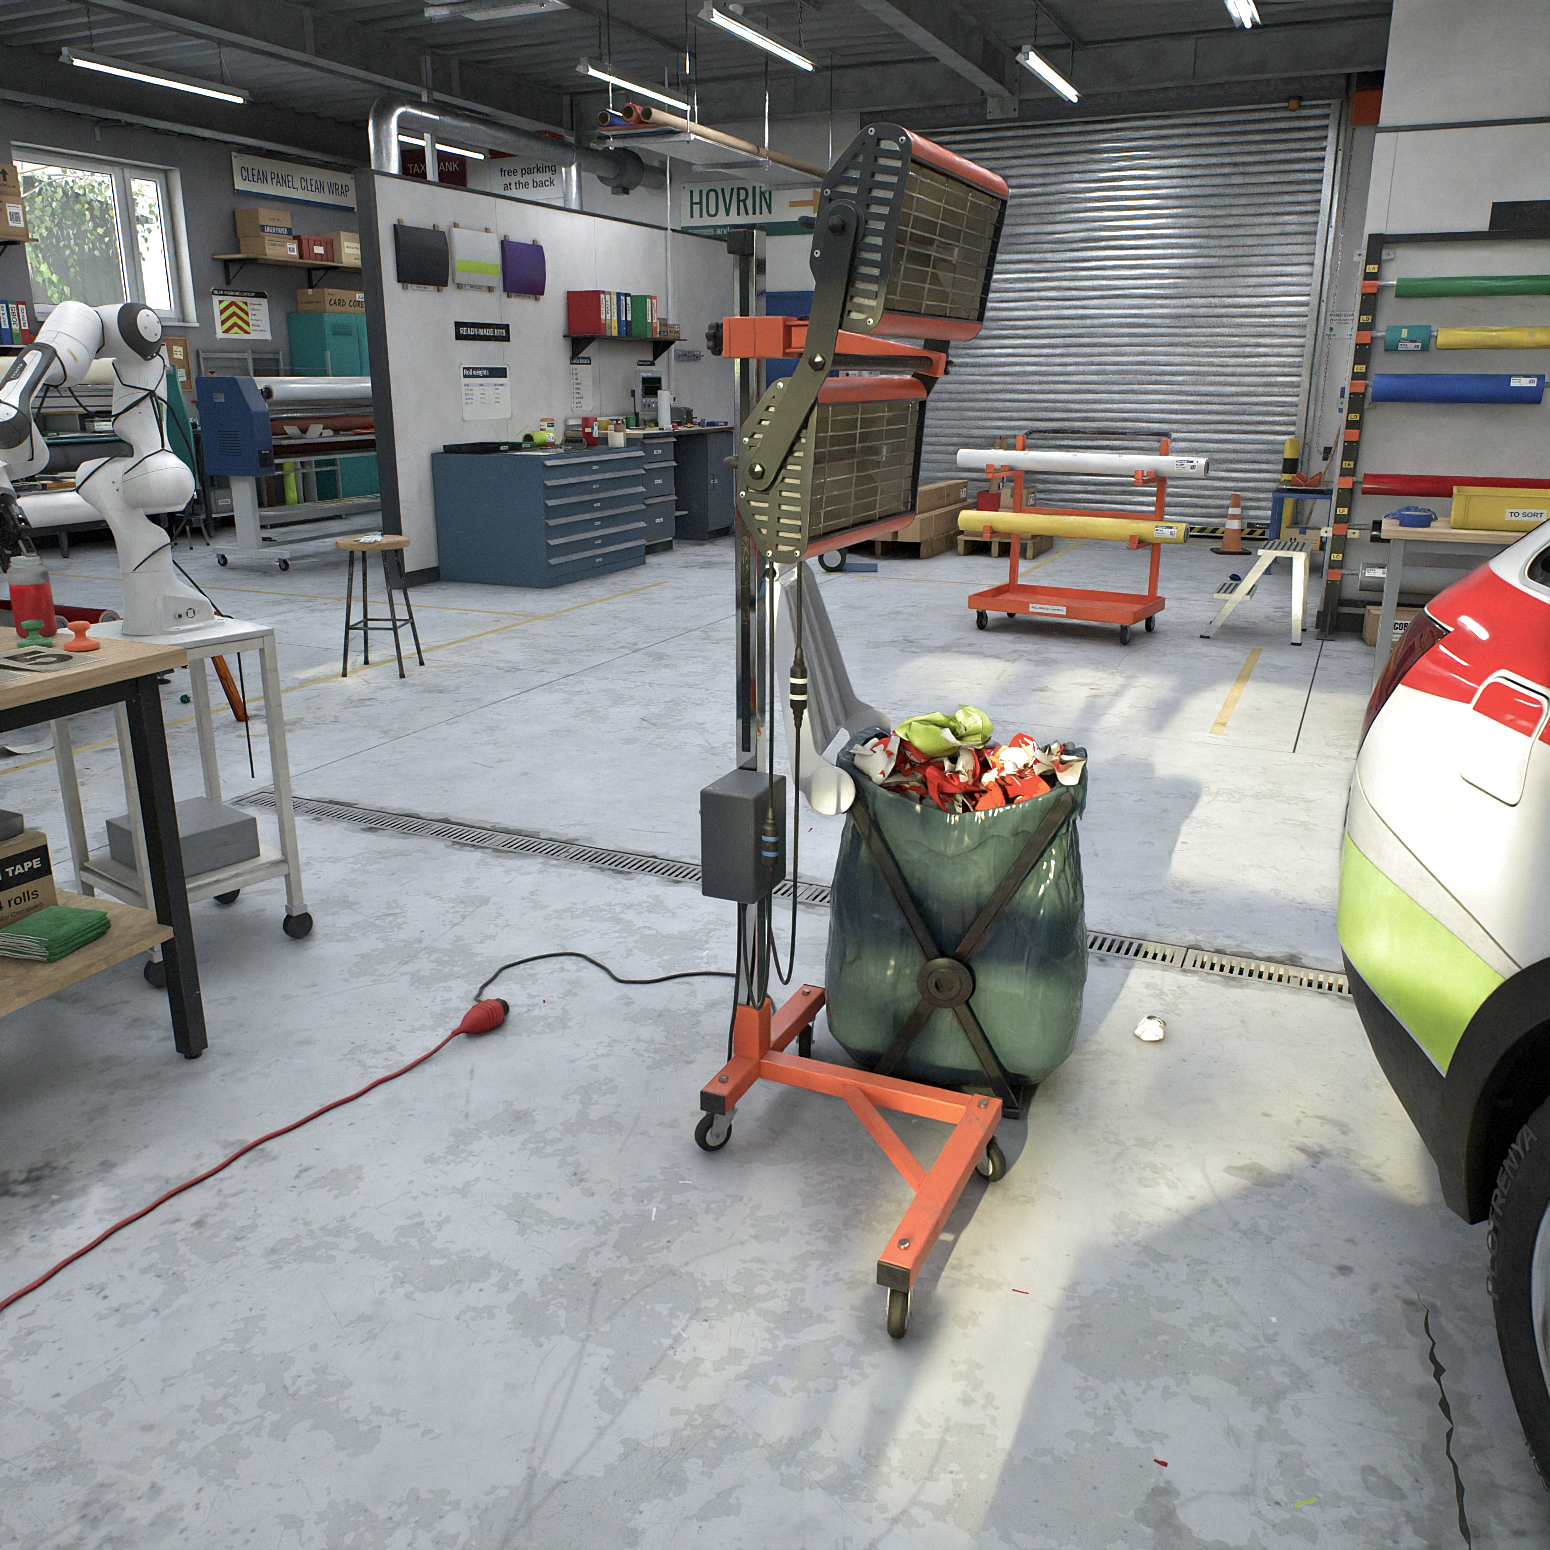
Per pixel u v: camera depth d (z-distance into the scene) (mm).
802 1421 1760
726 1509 1622
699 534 11008
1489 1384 1821
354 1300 1989
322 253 12395
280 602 8060
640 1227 2161
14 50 9828
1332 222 10200
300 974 3071
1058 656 6521
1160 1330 1927
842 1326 1936
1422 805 1827
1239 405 10807
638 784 4491
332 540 11052
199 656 2925
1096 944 3235
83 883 3168
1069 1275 2045
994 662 6385
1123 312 10981
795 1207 2213
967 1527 1597
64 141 10285
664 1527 1597
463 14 5595
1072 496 11556
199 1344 1897
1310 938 3267
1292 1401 1792
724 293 12134
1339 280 10306
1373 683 5027
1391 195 6552
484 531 8650
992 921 2387
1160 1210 2204
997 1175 2254
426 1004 2925
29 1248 2105
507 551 8616
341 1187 2266
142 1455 1701
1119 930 3315
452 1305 1979
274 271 12370
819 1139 2410
